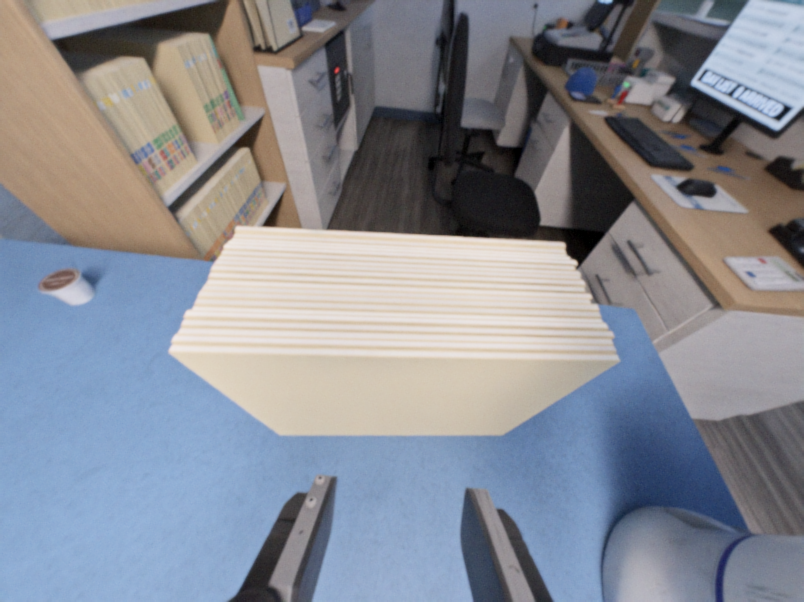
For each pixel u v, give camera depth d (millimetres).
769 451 1142
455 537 306
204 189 859
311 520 74
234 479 323
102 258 510
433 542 302
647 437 388
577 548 308
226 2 858
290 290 203
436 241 250
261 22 985
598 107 1357
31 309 435
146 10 595
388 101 2886
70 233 751
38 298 449
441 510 320
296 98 1076
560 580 291
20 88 478
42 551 273
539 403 264
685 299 716
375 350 180
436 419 305
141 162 635
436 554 296
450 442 365
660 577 252
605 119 1231
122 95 579
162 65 726
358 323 190
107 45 699
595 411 406
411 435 367
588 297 223
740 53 970
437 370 197
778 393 948
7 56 442
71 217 706
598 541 313
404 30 2448
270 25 971
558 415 398
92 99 527
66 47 720
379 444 357
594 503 336
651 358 469
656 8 2040
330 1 1787
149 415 357
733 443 1151
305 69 1131
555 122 1496
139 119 619
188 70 736
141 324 435
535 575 70
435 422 315
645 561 268
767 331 668
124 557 276
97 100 535
